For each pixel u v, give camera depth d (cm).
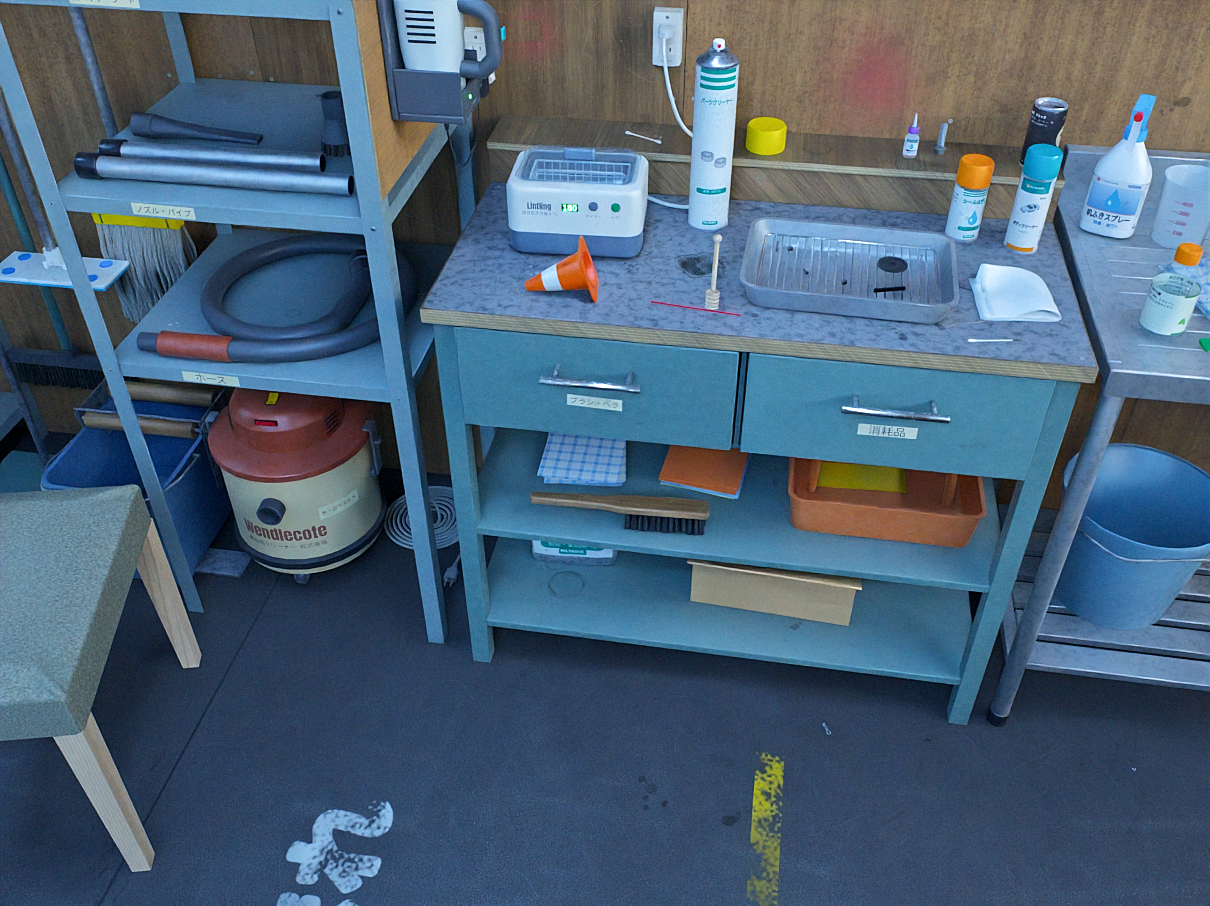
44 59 207.7
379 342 190.7
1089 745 199.5
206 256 214.2
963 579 182.2
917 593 212.4
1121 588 191.9
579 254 158.5
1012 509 171.1
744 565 191.1
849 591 200.3
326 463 209.4
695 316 159.9
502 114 199.3
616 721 204.0
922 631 204.9
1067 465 198.4
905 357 153.4
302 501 212.6
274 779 194.6
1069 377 151.0
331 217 161.2
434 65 152.5
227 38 199.0
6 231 234.7
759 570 189.0
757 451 168.7
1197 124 180.3
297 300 201.5
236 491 214.6
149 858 180.9
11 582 167.3
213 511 237.4
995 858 182.4
